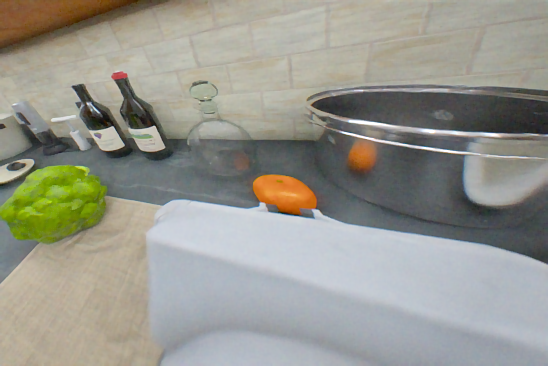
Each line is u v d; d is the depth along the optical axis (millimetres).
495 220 173
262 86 357
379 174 200
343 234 61
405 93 259
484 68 250
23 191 231
